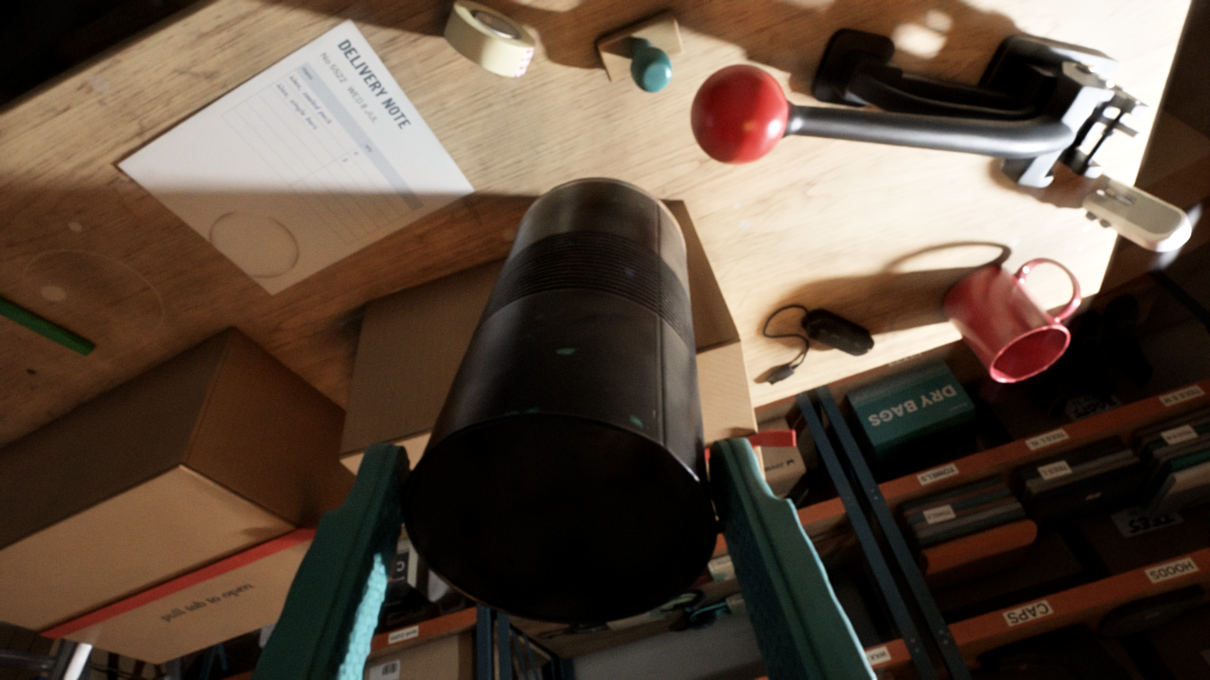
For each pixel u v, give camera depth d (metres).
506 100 0.455
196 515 0.503
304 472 0.574
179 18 0.384
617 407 0.183
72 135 0.422
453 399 0.204
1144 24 0.483
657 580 0.229
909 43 0.469
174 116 0.425
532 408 0.177
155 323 0.547
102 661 2.252
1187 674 1.467
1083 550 1.756
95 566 0.536
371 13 0.400
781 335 0.683
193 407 0.502
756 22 0.441
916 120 0.391
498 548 0.245
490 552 0.241
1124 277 1.541
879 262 0.630
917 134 0.392
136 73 0.401
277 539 0.541
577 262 0.253
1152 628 1.548
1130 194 0.576
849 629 0.145
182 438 0.480
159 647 0.669
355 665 0.149
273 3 0.386
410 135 0.462
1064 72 0.444
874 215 0.585
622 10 0.422
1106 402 1.938
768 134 0.344
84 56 0.917
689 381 0.228
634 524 0.259
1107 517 1.722
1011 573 1.716
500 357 0.205
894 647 1.416
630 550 0.249
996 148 0.415
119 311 0.532
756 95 0.334
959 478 1.621
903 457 1.877
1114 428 1.563
